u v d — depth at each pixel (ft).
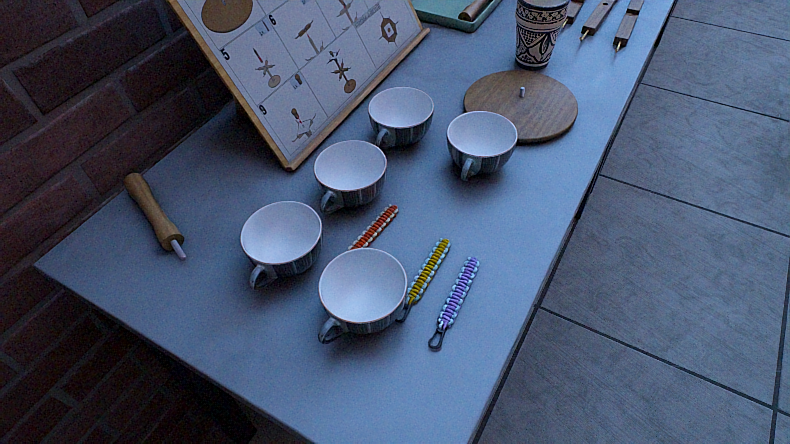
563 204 2.318
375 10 2.957
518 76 2.862
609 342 4.550
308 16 2.598
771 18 7.882
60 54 2.082
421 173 2.485
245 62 2.334
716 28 7.761
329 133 2.656
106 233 2.323
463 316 1.972
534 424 4.124
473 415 1.728
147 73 2.464
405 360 1.866
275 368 1.868
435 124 2.718
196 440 4.040
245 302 2.055
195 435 4.002
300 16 2.560
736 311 4.697
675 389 4.256
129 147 2.532
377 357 1.878
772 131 6.237
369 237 2.212
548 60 2.977
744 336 4.536
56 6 2.007
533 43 2.844
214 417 3.639
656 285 4.909
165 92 2.594
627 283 4.938
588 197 5.367
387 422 1.725
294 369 1.862
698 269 5.005
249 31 2.347
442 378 1.816
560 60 3.050
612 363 4.424
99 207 2.506
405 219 2.301
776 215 5.398
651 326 4.637
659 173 5.862
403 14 3.140
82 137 2.295
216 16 2.225
